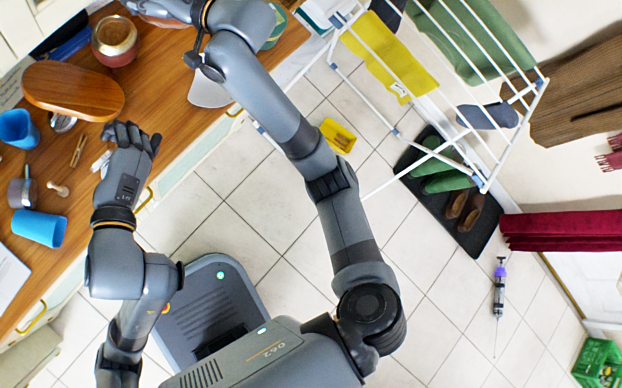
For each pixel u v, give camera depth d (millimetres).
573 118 1373
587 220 1602
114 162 521
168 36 851
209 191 1712
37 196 718
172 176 1287
